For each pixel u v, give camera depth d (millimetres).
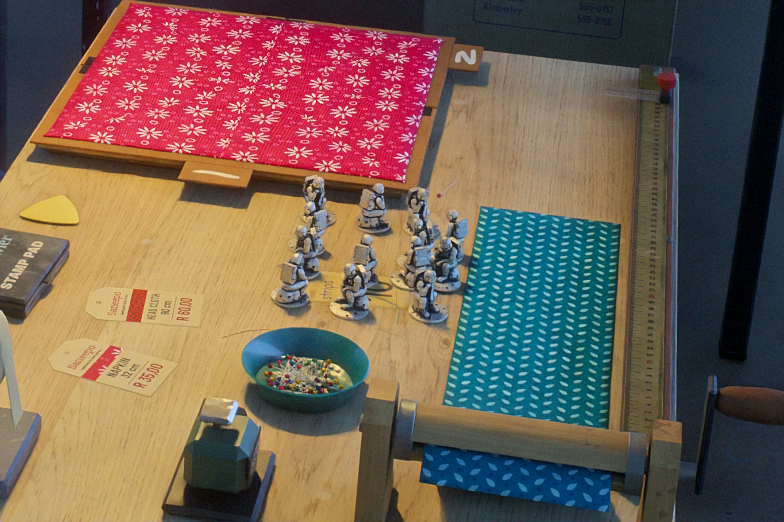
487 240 1788
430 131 1935
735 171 3722
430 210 1836
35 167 1883
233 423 1438
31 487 1443
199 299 1681
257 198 1844
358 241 1780
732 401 1325
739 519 2780
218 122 1932
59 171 1878
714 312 3270
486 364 1607
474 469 1361
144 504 1430
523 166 1921
